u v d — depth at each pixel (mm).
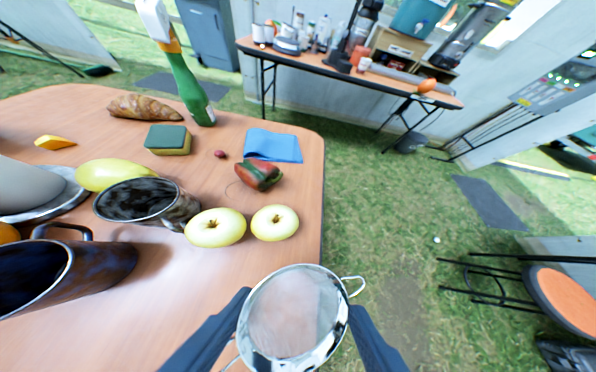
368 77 1015
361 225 1107
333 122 1955
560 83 1144
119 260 171
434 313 858
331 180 1318
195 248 219
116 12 2671
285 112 1848
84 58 1548
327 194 1196
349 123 2033
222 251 224
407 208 1310
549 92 1185
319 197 323
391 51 1071
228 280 205
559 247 1167
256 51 863
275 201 294
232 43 1991
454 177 1771
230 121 414
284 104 1865
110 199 176
